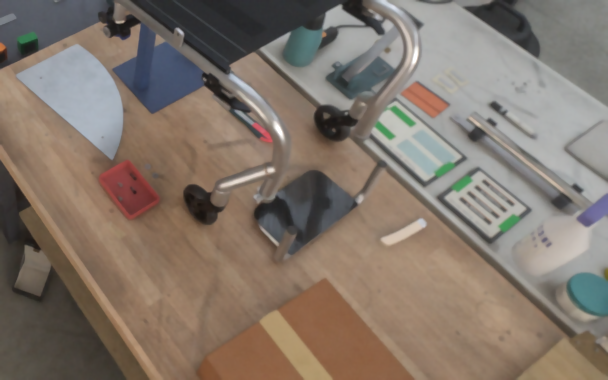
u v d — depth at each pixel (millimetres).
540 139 1636
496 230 1481
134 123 1701
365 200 1545
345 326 1250
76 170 1619
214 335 1364
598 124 1653
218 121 1697
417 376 1303
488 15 2500
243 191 1569
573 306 1348
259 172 1289
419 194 1559
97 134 1679
